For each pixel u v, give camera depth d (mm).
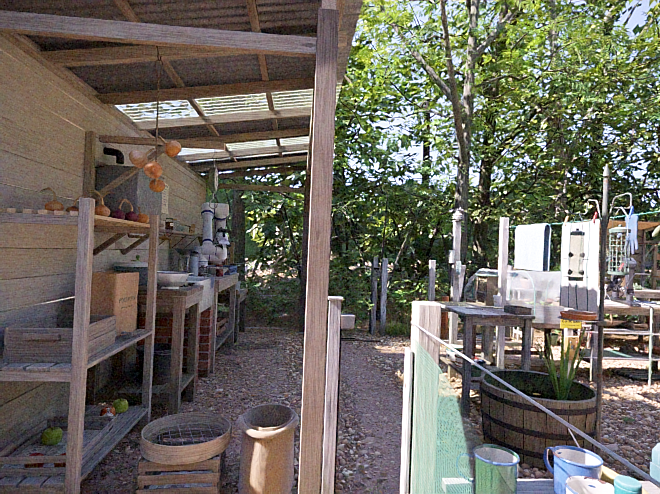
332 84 1861
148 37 1832
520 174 10831
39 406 2383
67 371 1877
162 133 4182
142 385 2757
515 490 818
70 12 2141
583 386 2802
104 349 2220
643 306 4331
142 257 3816
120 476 2223
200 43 1847
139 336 2563
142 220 2699
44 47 2428
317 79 1857
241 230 8541
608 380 4486
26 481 1884
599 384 2139
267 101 3539
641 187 8471
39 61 2293
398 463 2461
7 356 1921
